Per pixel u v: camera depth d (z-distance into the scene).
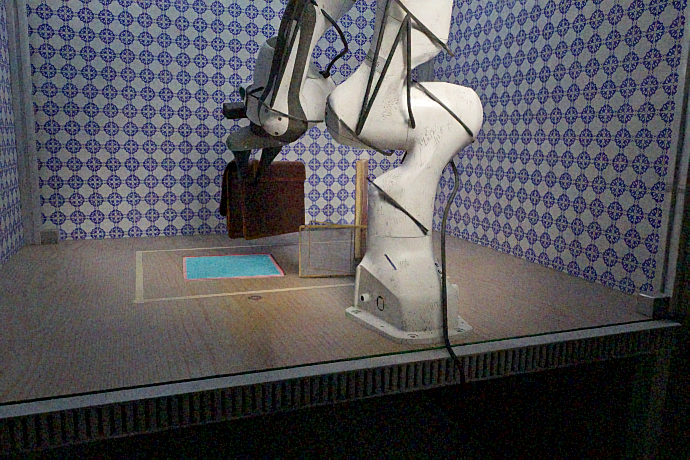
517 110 1.378
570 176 1.218
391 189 0.868
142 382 0.663
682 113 0.921
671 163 0.942
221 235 1.629
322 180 1.727
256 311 0.937
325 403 0.712
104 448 1.514
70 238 1.502
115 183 1.518
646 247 1.041
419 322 0.821
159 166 1.551
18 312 0.906
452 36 1.645
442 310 0.832
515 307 0.989
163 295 1.018
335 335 0.832
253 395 0.680
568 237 1.231
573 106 1.201
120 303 0.965
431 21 0.770
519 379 2.287
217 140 1.595
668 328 0.919
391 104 0.834
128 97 1.494
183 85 1.538
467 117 0.854
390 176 0.885
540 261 1.321
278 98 0.963
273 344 0.792
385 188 0.874
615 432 1.833
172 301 0.983
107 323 0.863
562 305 1.007
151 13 1.479
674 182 0.941
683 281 0.956
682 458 1.608
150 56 1.496
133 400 0.625
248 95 1.102
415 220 0.872
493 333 0.855
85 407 0.608
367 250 0.922
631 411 1.029
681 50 0.958
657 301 0.942
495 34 1.450
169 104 1.533
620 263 1.100
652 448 1.014
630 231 1.074
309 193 1.719
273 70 0.951
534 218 1.335
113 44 1.460
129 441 1.551
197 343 0.789
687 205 0.927
